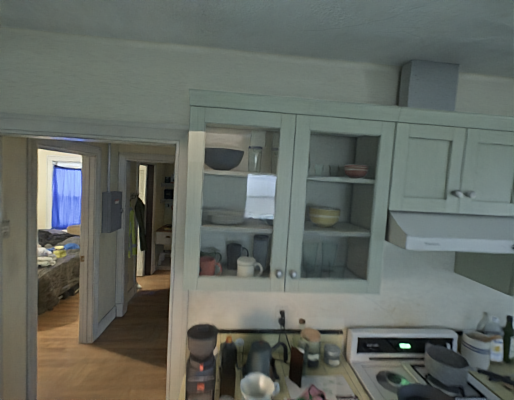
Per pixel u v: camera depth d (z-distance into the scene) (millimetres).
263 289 1126
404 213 1157
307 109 1073
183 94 1365
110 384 2338
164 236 5141
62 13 1117
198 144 1059
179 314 1433
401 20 1038
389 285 1538
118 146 3287
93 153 2694
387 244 1520
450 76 1362
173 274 1417
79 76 1317
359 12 1004
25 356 1935
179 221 1398
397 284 1542
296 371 1263
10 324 1784
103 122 1324
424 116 1110
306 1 960
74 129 1321
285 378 1301
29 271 1902
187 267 1091
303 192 1109
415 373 1389
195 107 1048
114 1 1020
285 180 1099
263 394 1015
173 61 1349
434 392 1183
